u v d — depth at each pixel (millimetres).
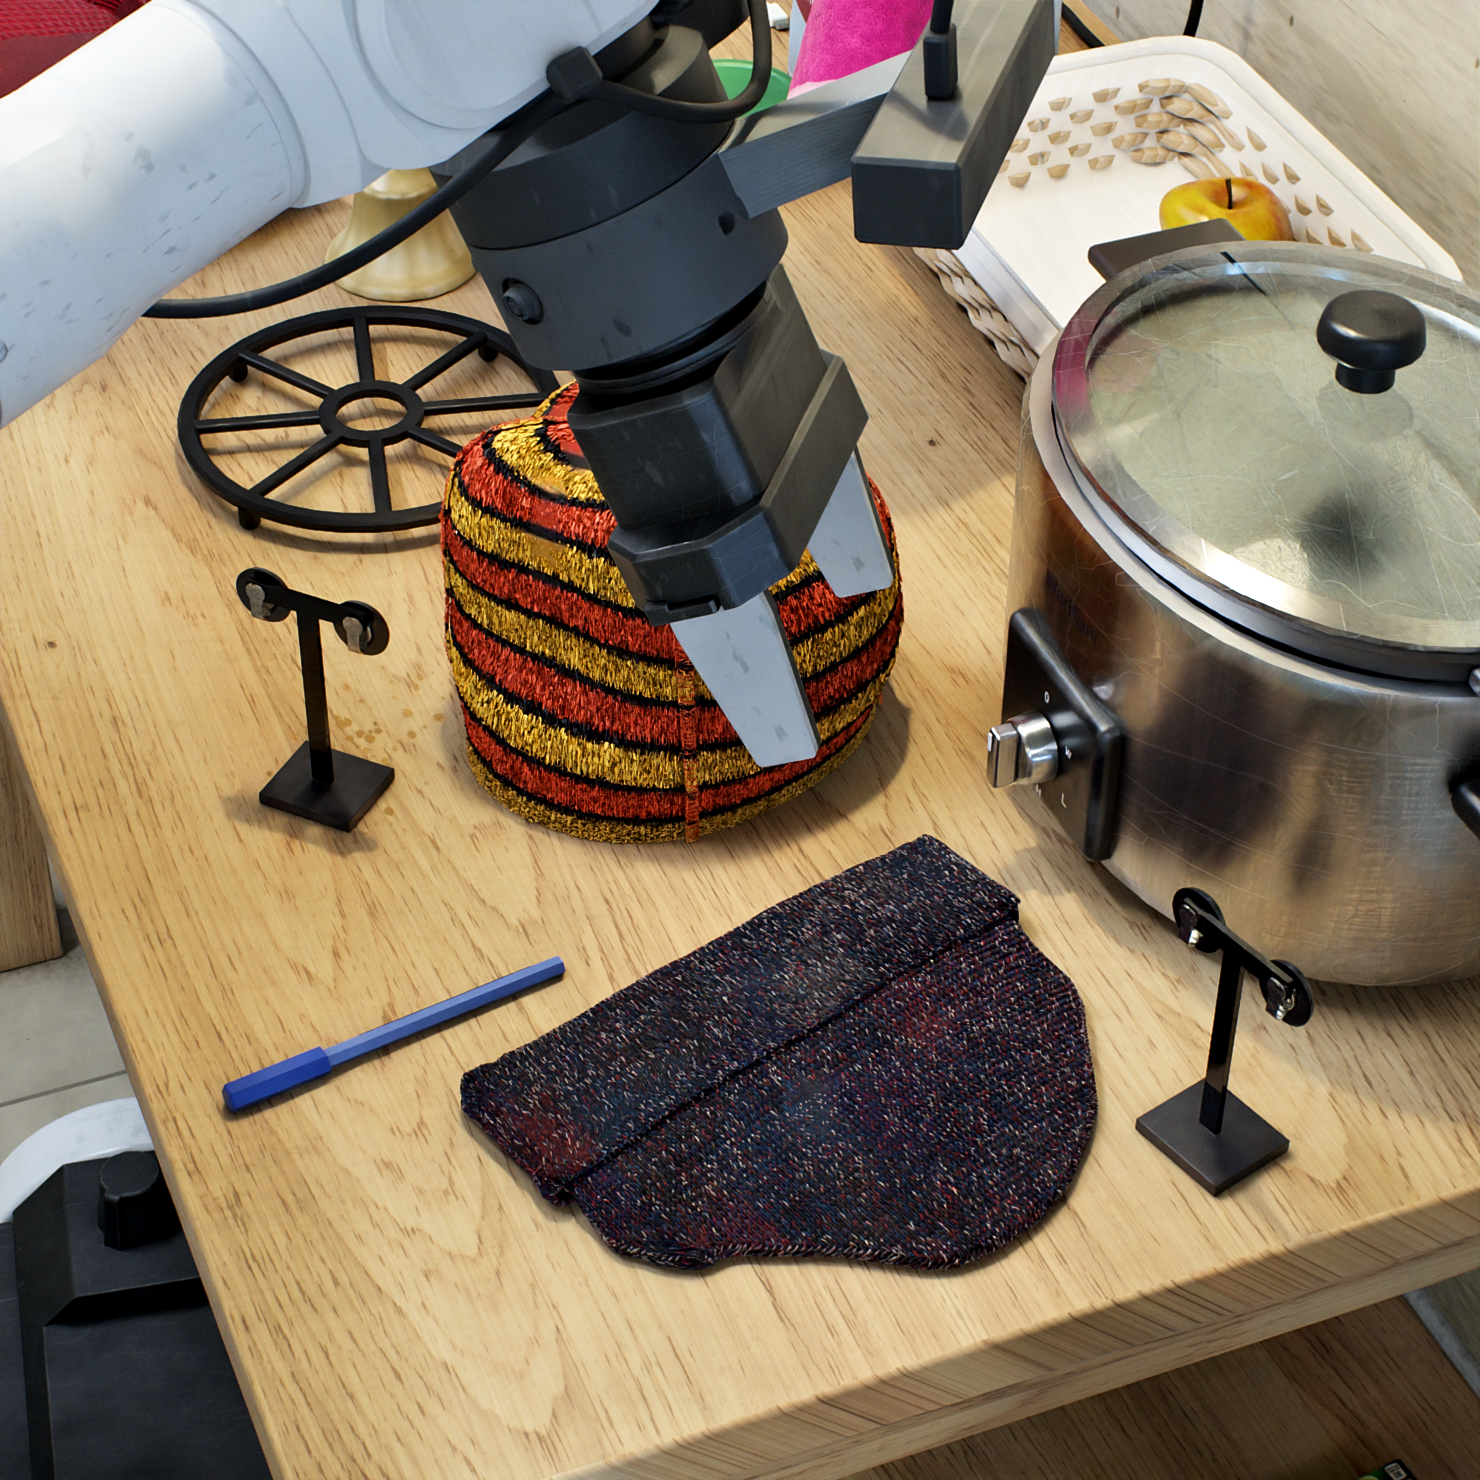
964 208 874
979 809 1422
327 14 850
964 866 1369
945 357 1690
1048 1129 1264
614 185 922
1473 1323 1986
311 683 1386
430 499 1591
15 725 1459
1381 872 1276
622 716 1371
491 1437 1163
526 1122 1257
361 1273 1220
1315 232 1720
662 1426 1167
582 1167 1240
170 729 1458
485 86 871
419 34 856
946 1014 1305
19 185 824
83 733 1455
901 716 1469
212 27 858
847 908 1339
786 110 941
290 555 1556
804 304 1727
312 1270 1221
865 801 1425
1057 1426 1536
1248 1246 1234
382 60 854
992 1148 1253
